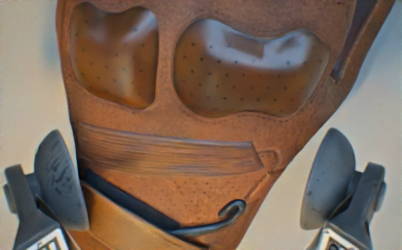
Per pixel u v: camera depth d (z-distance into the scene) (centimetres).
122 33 23.8
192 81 24.2
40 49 31.4
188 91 24.7
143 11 23.9
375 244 36.0
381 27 28.6
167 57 24.4
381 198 27.8
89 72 24.7
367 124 32.7
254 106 24.8
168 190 28.4
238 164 27.1
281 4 23.6
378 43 30.8
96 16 24.3
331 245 26.2
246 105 24.7
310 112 26.7
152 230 29.0
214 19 23.7
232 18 23.6
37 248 25.9
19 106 32.8
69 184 27.3
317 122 28.0
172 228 29.6
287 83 24.2
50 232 26.1
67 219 28.0
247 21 23.6
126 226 29.0
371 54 31.1
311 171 27.2
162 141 26.6
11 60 31.7
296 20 23.9
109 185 28.7
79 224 28.2
